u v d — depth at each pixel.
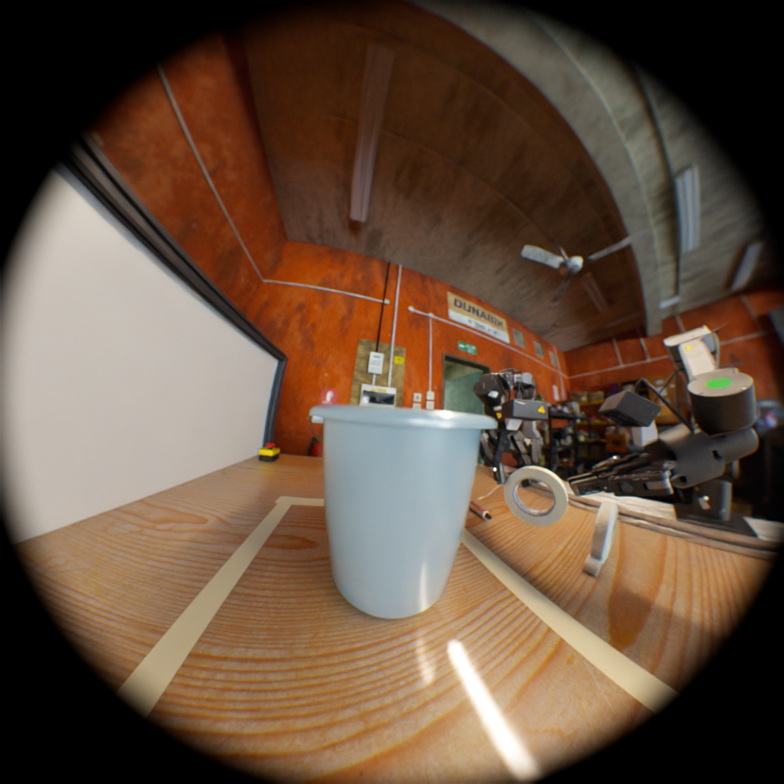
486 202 0.907
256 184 0.603
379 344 1.461
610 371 2.141
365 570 0.108
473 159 0.606
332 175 0.768
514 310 2.269
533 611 0.086
